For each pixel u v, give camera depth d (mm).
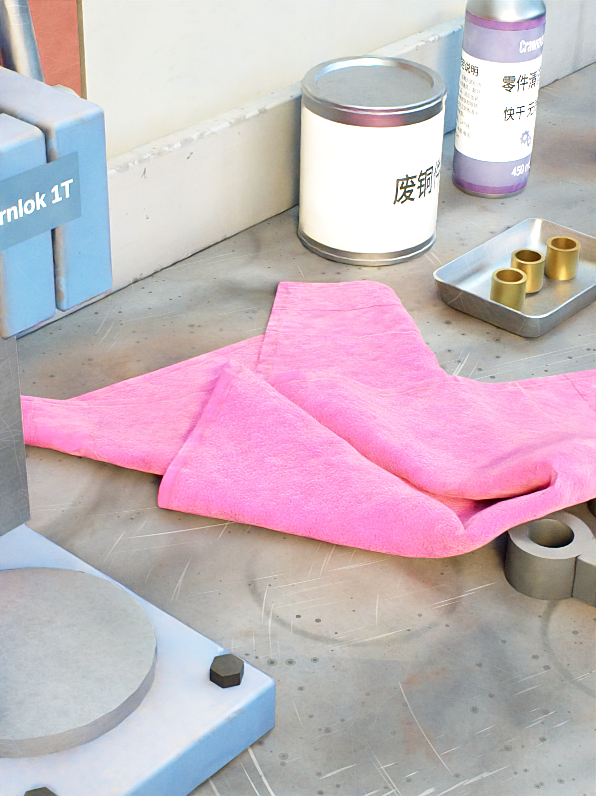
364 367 1133
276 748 832
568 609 930
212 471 994
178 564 957
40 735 770
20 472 778
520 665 889
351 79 1265
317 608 926
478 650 899
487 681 878
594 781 818
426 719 852
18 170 662
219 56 1373
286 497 978
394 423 1043
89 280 719
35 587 862
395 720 851
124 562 957
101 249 718
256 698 817
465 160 1378
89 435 1038
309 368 1131
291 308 1206
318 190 1262
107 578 889
